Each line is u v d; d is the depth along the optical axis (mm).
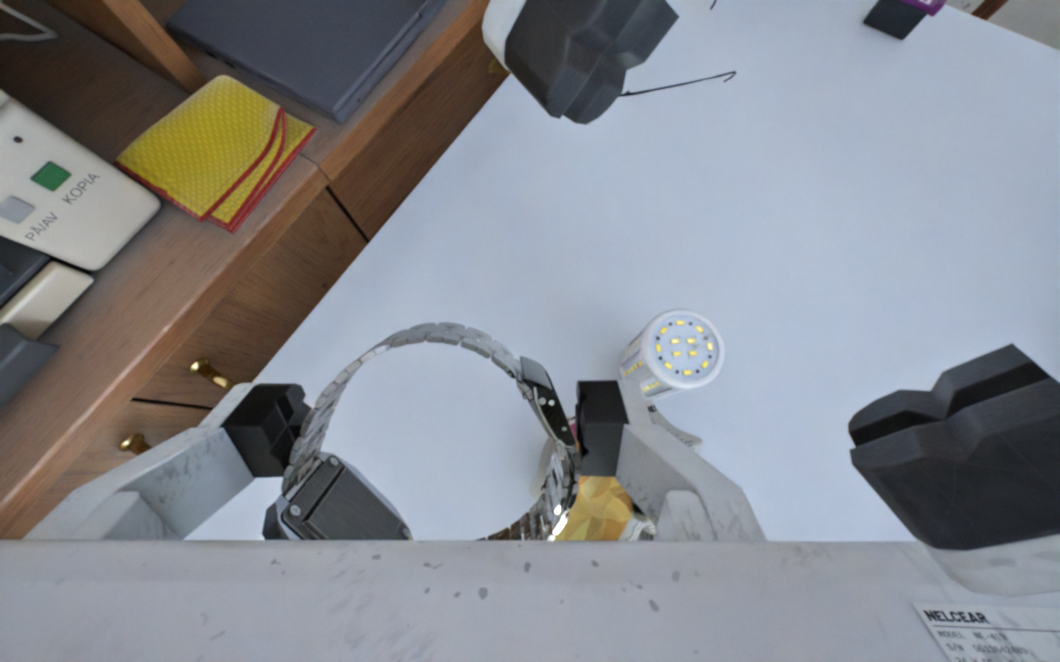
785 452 340
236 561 56
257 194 372
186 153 368
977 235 389
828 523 325
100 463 389
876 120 425
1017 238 387
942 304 371
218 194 365
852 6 467
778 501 330
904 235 390
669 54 453
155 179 362
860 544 56
